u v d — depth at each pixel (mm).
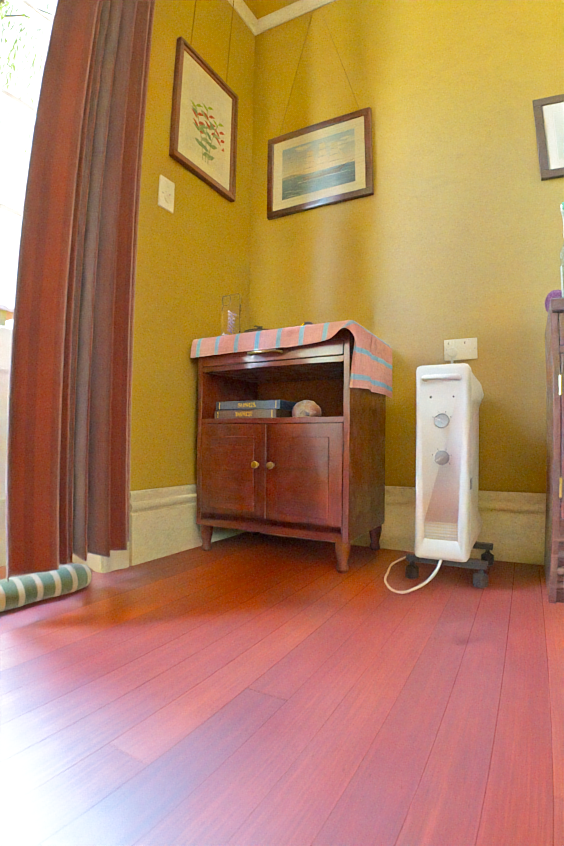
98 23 1115
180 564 1475
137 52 1272
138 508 1471
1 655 790
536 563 1465
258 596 1182
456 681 738
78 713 630
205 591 1214
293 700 690
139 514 1474
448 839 409
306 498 1447
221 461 1615
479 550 1558
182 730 605
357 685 735
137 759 537
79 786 480
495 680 734
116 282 1255
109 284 1190
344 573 1398
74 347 1113
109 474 1169
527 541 1482
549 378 1247
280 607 1104
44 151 1040
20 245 1005
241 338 1560
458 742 573
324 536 1417
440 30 1670
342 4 1891
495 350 1569
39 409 1017
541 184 1495
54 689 691
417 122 1719
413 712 651
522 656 817
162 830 424
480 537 1558
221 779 508
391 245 1765
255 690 719
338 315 1870
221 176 1875
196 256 1758
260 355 1548
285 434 1496
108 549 1163
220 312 1898
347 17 1878
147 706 661
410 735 594
